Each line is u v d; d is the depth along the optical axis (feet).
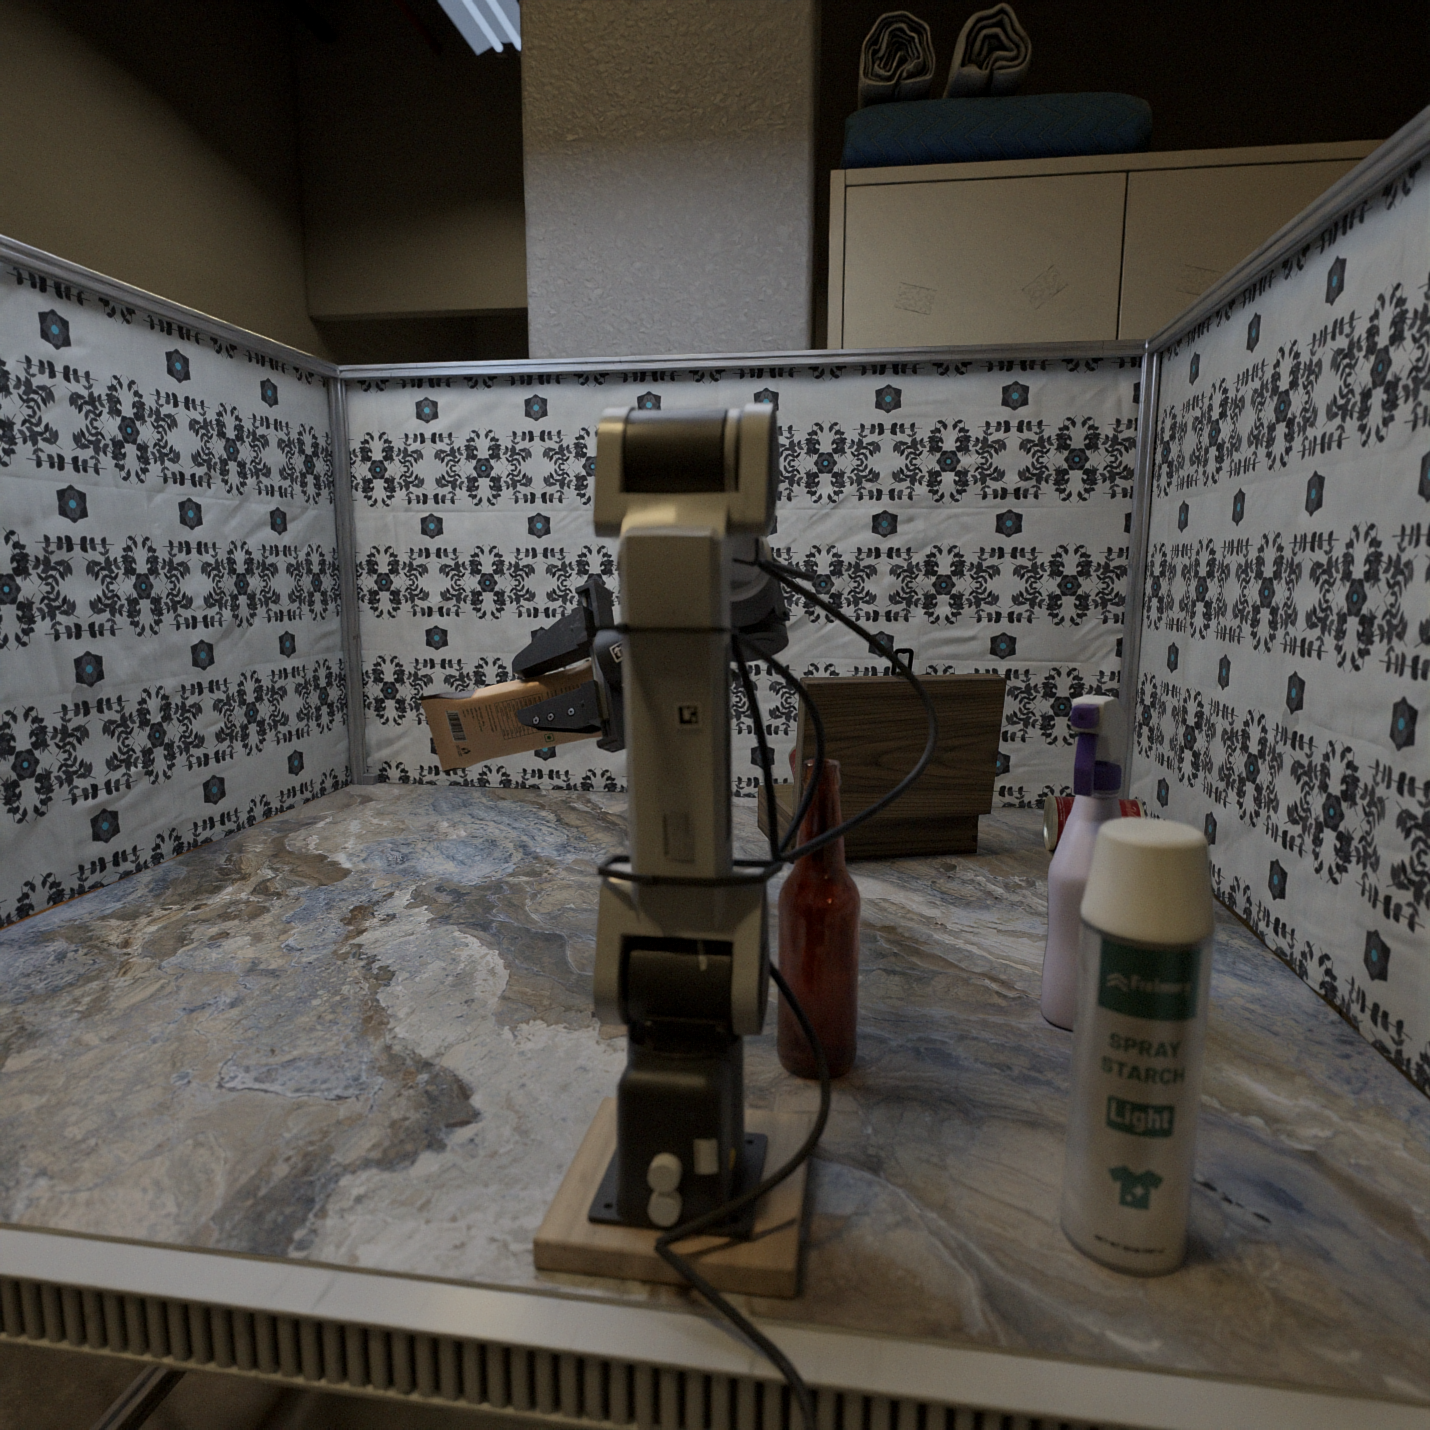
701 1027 1.654
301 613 4.797
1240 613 3.353
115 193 11.480
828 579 4.797
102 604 3.554
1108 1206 1.622
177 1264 1.654
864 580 4.758
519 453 4.944
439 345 20.426
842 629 4.818
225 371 4.200
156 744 3.843
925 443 4.625
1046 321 4.860
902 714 3.698
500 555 5.045
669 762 1.583
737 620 2.291
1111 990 1.577
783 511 4.773
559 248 5.034
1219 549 3.607
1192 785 3.821
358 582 5.201
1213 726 3.600
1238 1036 2.456
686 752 1.574
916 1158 1.942
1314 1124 2.066
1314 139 13.156
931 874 3.760
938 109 4.880
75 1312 1.627
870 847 3.941
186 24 12.611
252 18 13.963
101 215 11.277
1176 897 1.523
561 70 4.896
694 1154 1.611
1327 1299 1.569
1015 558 4.637
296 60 14.939
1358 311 2.596
